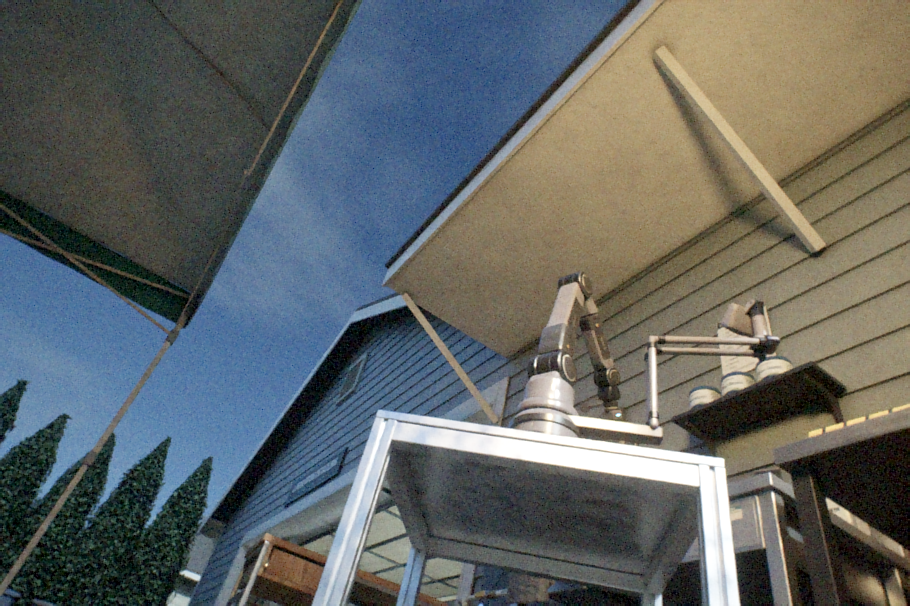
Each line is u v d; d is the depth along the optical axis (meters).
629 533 1.166
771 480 1.222
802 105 2.205
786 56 2.091
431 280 3.406
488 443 0.981
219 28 2.267
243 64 2.316
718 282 2.476
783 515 1.201
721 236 2.612
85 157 3.011
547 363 1.383
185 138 2.731
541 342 1.473
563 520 1.188
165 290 3.412
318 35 2.106
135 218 3.203
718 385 2.172
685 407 2.253
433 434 1.003
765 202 2.484
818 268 2.060
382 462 0.973
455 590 7.411
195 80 2.483
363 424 5.748
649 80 2.268
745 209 2.560
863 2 1.917
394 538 6.343
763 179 2.083
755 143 2.358
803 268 2.121
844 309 1.882
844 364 1.788
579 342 3.171
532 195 2.801
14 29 2.696
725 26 2.064
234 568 7.217
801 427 1.799
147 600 8.986
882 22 1.947
